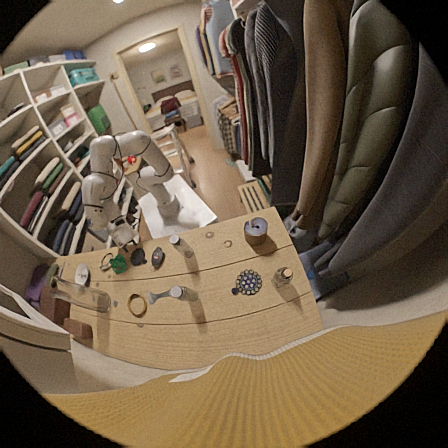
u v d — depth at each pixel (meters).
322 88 0.164
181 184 0.917
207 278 0.357
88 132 1.064
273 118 0.400
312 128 0.249
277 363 0.078
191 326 0.279
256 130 0.718
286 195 0.638
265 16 0.156
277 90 0.331
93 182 0.332
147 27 0.784
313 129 0.248
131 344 0.246
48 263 0.487
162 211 0.741
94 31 0.452
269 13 0.146
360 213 0.227
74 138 0.959
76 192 0.806
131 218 1.625
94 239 0.908
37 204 0.443
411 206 0.069
